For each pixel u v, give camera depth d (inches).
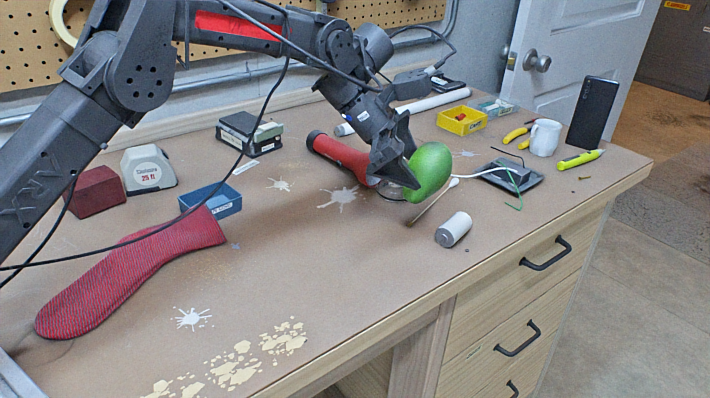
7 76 31.79
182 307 25.31
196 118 41.43
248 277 27.40
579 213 36.24
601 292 80.37
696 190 108.98
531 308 43.57
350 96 26.47
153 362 22.45
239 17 20.08
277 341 23.77
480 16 59.40
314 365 23.34
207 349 23.20
